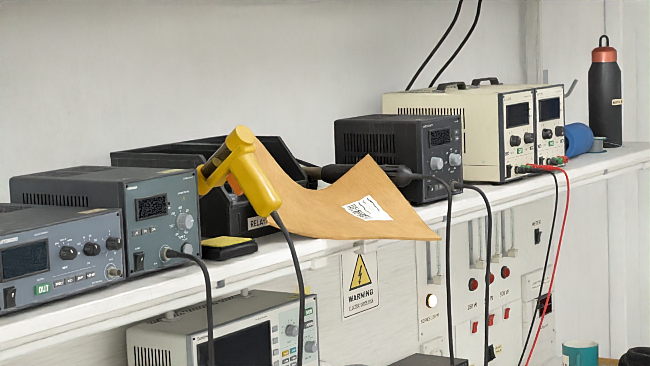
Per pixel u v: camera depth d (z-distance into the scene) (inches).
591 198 143.86
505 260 122.27
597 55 119.85
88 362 79.60
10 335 58.97
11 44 77.35
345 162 92.02
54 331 62.31
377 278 104.92
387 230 81.41
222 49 92.79
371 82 108.19
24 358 75.49
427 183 89.09
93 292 65.25
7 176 77.44
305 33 100.63
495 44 125.08
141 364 78.88
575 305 141.46
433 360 106.90
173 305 69.12
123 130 85.10
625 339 147.94
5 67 77.05
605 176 113.20
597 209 145.23
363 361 103.83
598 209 145.44
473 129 98.25
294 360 84.85
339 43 104.32
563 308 139.08
